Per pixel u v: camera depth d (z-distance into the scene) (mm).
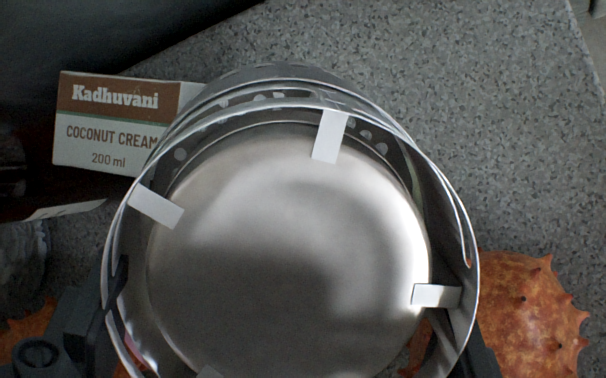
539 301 275
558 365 273
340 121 162
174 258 168
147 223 232
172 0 382
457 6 335
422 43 342
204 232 168
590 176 320
